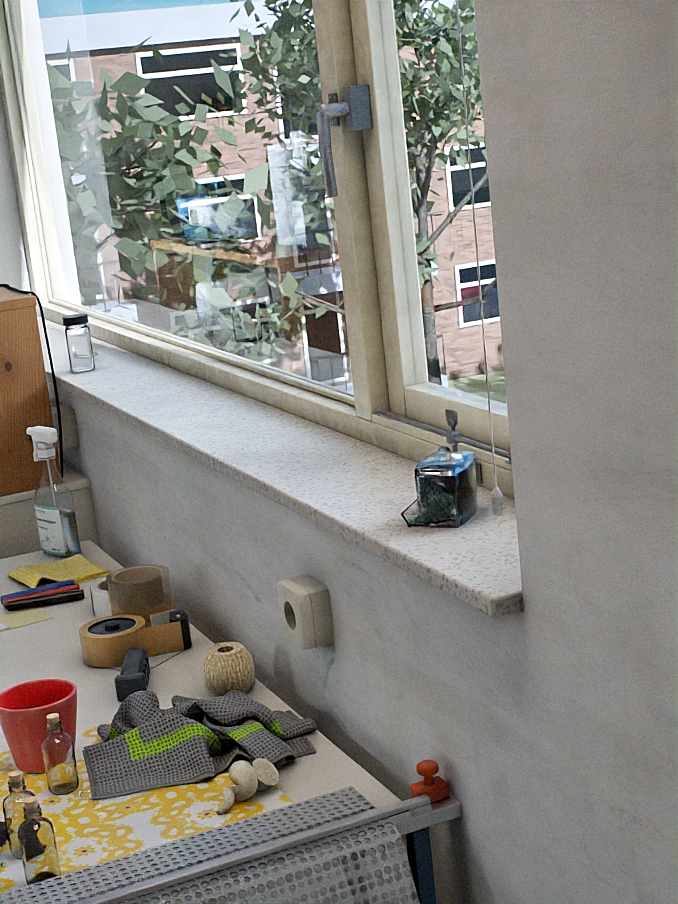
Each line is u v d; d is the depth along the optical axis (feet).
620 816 4.643
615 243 4.080
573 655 4.716
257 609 7.484
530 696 5.029
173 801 6.078
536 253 4.458
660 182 3.847
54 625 8.353
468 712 5.492
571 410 4.448
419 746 5.963
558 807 5.000
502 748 5.295
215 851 5.642
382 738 6.303
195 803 6.040
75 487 10.201
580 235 4.227
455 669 5.522
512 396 4.752
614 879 4.752
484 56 4.511
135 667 7.280
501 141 4.516
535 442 4.676
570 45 4.094
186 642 7.730
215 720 6.639
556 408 4.524
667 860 4.443
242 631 7.777
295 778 6.170
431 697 5.766
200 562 8.227
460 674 5.492
